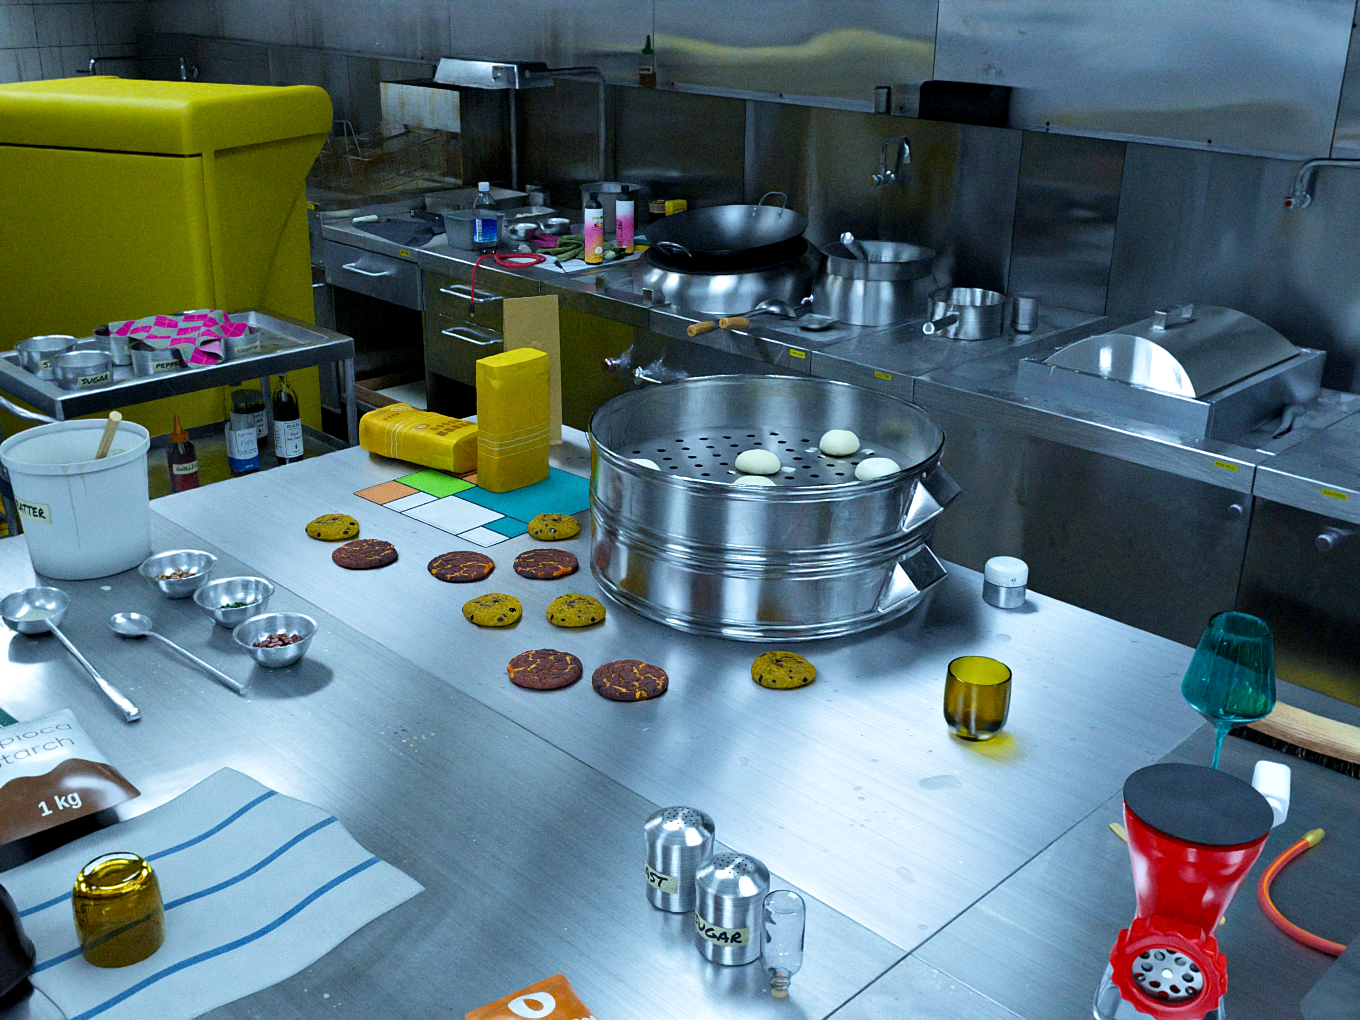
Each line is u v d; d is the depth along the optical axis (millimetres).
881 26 4117
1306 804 1587
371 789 1591
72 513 2050
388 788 1593
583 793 1590
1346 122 3278
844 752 1678
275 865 1455
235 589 2009
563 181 5106
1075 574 3013
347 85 5923
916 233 4075
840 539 1884
